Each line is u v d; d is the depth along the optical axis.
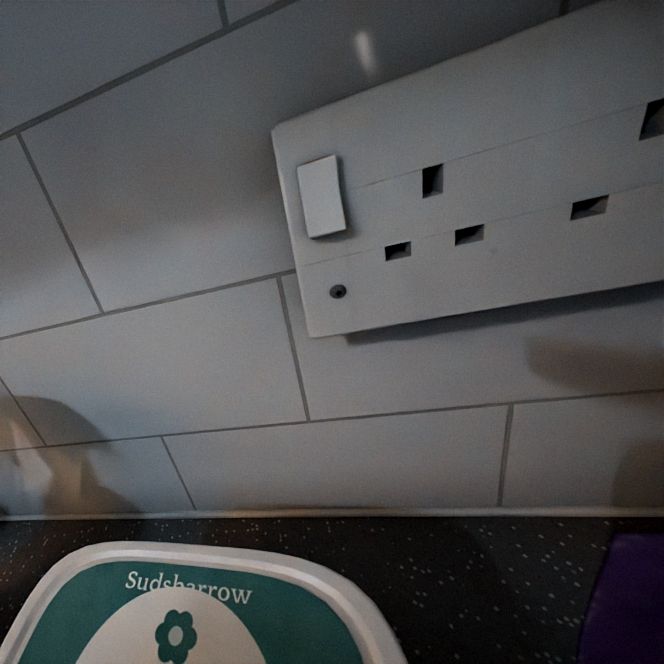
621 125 0.099
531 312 0.153
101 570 0.169
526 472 0.196
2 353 0.229
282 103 0.133
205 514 0.270
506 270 0.123
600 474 0.187
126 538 0.277
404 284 0.132
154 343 0.201
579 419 0.174
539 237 0.116
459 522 0.215
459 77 0.101
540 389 0.170
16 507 0.327
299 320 0.176
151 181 0.156
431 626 0.179
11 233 0.183
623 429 0.172
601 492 0.193
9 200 0.174
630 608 0.054
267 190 0.149
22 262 0.191
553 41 0.094
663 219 0.108
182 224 0.163
